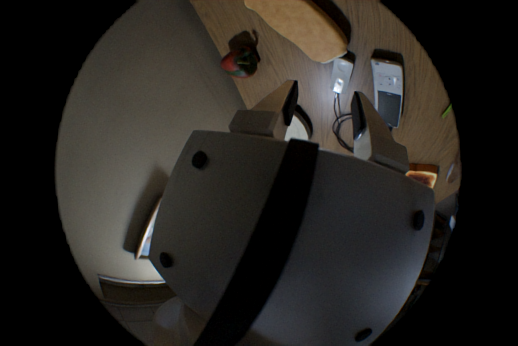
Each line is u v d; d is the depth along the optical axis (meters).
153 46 0.125
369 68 0.101
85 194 0.086
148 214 0.303
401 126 0.121
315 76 0.191
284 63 0.203
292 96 0.057
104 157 0.141
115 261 0.162
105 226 0.151
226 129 0.459
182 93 0.269
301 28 0.088
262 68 0.245
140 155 0.239
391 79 0.071
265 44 0.179
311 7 0.050
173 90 0.244
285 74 0.229
